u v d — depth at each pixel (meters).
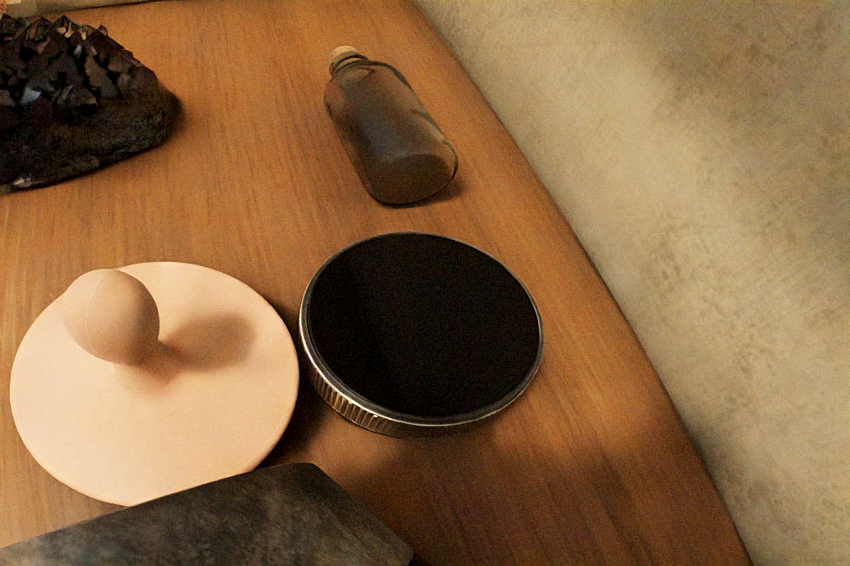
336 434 0.167
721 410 0.185
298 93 0.258
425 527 0.156
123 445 0.127
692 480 0.184
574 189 0.245
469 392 0.155
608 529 0.167
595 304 0.222
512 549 0.157
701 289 0.186
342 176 0.231
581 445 0.184
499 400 0.156
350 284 0.167
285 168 0.227
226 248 0.197
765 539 0.168
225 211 0.207
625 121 0.204
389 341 0.159
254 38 0.280
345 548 0.062
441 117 0.271
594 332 0.214
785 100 0.137
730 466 0.183
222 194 0.211
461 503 0.163
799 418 0.153
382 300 0.167
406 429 0.153
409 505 0.159
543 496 0.170
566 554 0.159
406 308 0.167
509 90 0.275
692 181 0.180
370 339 0.158
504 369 0.162
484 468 0.171
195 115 0.234
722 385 0.183
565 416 0.189
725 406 0.183
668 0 0.166
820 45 0.121
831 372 0.140
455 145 0.260
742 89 0.150
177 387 0.139
